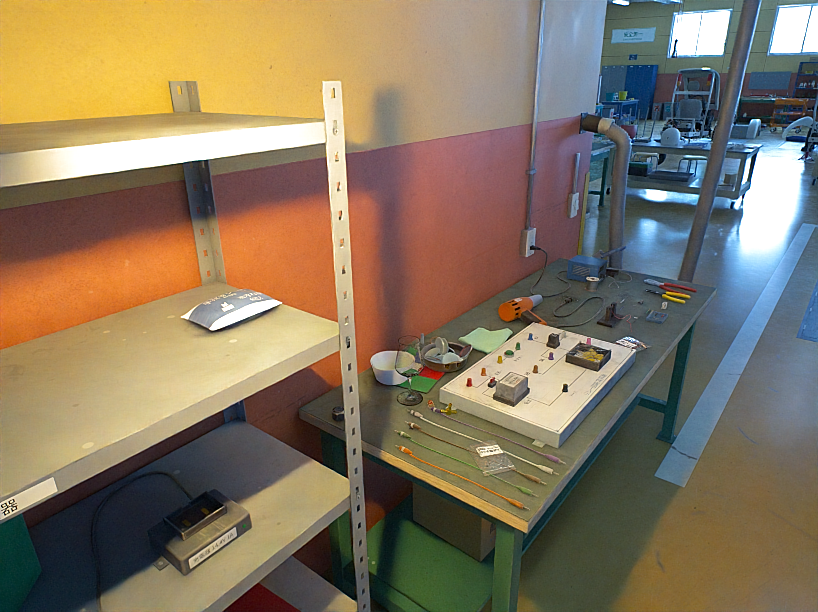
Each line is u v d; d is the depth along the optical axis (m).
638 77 19.778
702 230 2.888
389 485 2.188
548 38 2.365
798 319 4.146
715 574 2.074
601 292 2.501
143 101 1.134
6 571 0.931
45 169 0.621
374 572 1.868
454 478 1.375
